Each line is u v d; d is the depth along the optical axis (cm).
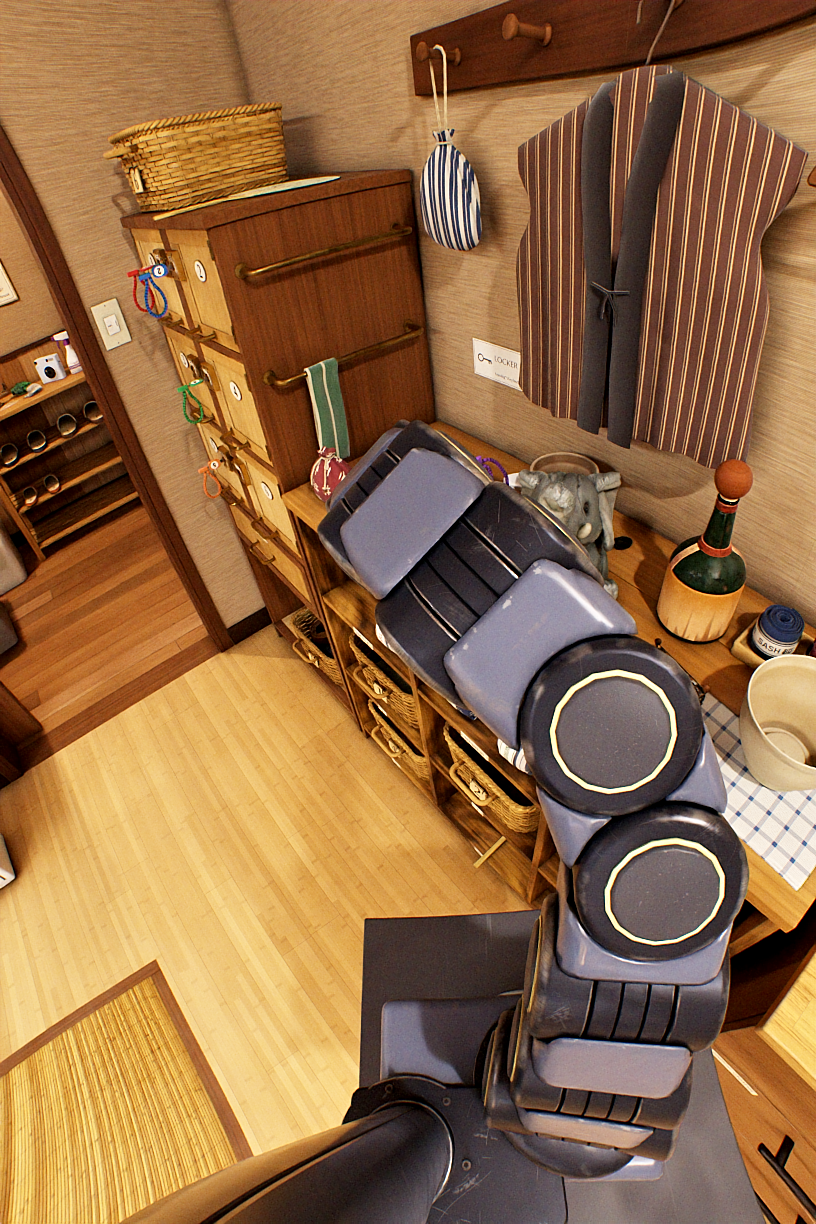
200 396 132.2
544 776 16.8
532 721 16.8
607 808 16.4
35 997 126.3
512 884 134.2
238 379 103.5
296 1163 10.7
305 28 89.8
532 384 90.3
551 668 16.7
